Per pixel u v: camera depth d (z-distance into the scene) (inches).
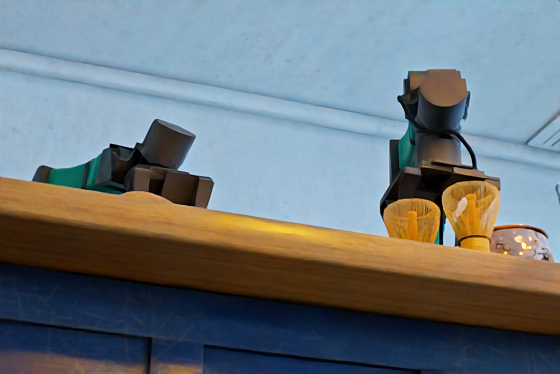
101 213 40.37
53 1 131.69
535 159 159.40
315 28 136.26
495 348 47.86
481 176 56.35
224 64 143.17
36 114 138.86
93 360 42.23
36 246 41.49
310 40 138.46
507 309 46.60
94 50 140.54
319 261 42.51
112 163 64.45
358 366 45.69
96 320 42.73
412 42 138.60
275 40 138.51
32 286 42.54
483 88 147.48
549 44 138.52
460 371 46.77
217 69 144.17
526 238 51.30
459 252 44.57
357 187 149.10
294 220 143.58
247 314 44.90
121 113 142.87
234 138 146.55
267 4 132.14
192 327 43.87
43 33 137.34
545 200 158.45
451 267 44.11
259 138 147.80
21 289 42.34
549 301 45.84
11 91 139.25
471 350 47.43
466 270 44.27
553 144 159.05
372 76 145.30
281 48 140.00
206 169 142.98
